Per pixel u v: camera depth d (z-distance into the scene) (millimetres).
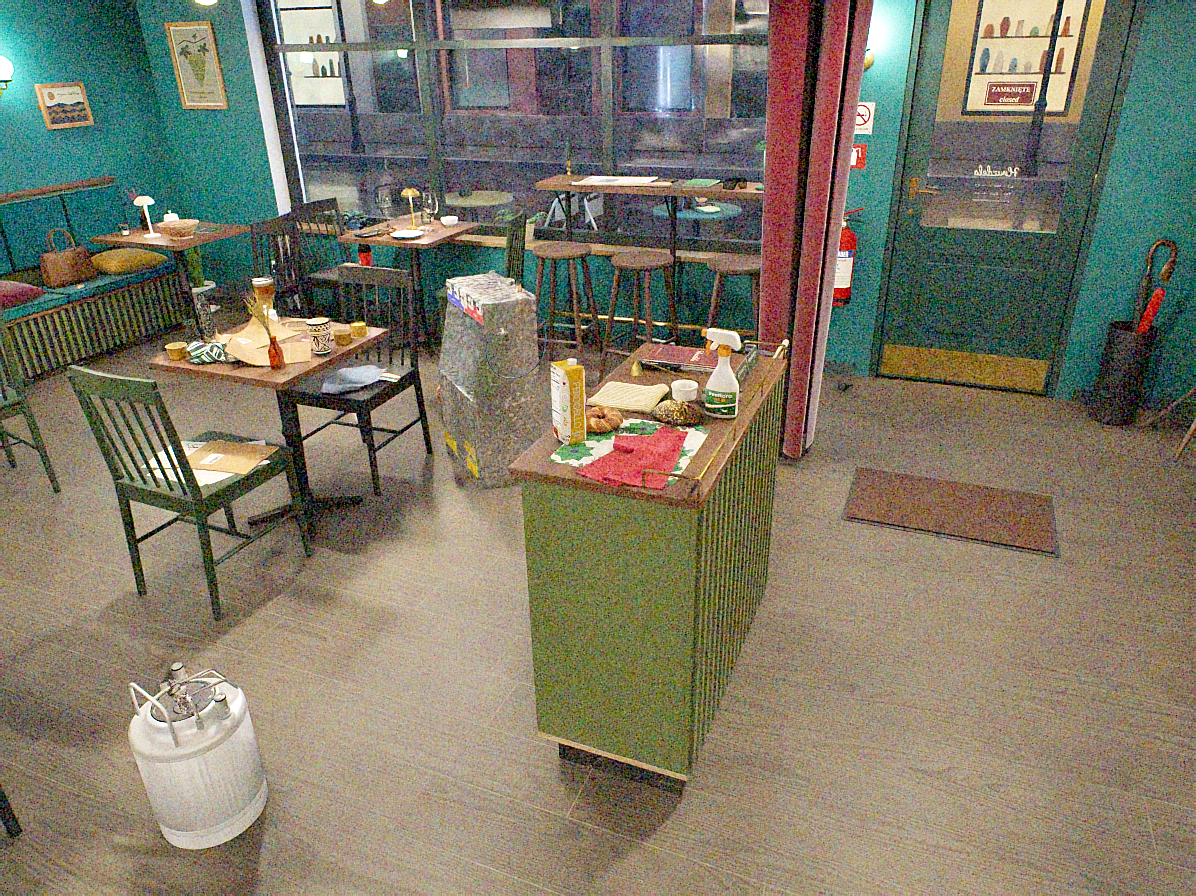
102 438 2781
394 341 5567
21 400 3566
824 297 3607
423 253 5637
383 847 2062
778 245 3500
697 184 4518
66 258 5157
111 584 3099
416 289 5278
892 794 2176
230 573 3149
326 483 3781
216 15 5497
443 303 4925
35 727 2451
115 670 2669
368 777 2260
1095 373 4360
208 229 5250
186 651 2746
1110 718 2402
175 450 2619
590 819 2124
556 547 1975
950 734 2359
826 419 4306
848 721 2411
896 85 4171
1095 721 2392
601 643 2046
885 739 2346
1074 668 2592
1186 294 4063
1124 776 2215
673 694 2024
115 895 1959
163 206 6133
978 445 4002
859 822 2101
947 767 2253
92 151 5572
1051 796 2161
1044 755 2284
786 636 2757
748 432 2133
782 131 3326
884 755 2294
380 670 2645
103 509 3606
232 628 2850
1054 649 2674
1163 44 3711
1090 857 2000
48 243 5113
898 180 4348
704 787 2208
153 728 1964
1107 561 3110
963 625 2791
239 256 6269
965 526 3328
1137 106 3837
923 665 2618
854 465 3841
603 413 2110
